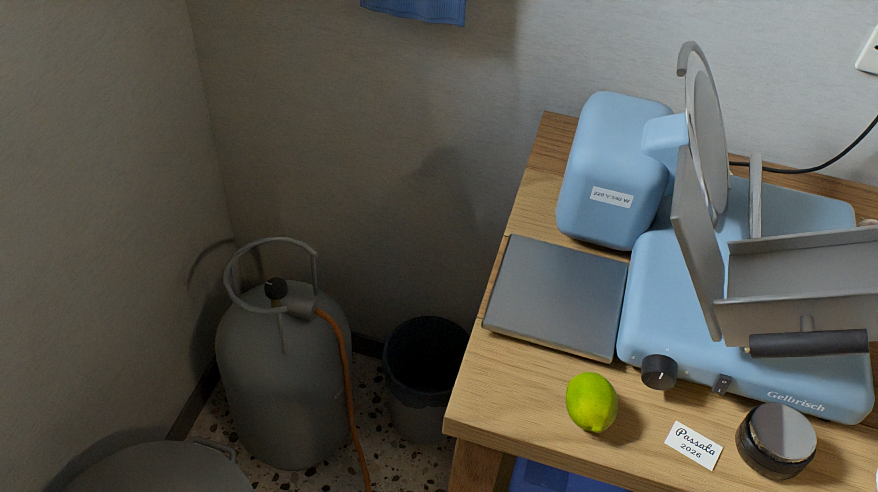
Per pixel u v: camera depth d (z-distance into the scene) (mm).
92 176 1180
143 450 1238
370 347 1907
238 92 1427
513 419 859
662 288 910
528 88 1233
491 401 873
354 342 1912
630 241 985
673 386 854
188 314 1631
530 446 847
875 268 791
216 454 1243
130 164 1272
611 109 973
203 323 1717
